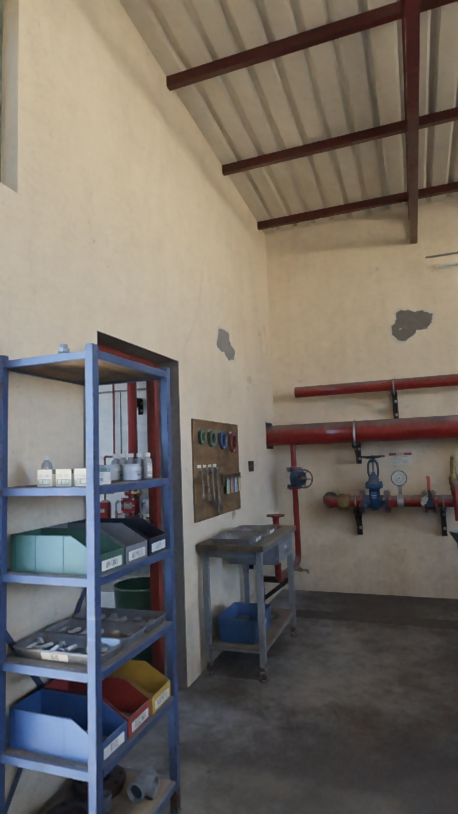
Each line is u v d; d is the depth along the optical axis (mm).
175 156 3648
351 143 4233
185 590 3295
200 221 4019
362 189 5103
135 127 3107
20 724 1775
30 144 2192
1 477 1841
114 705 2012
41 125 2271
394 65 3541
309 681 3249
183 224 3695
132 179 3024
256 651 3294
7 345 1982
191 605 3363
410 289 5317
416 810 2050
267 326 5735
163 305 3293
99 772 1616
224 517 4046
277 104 3886
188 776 2324
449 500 4764
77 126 2531
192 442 3544
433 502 4713
